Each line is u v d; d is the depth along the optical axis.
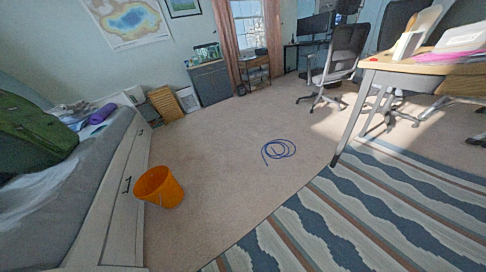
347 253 0.507
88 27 1.277
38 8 1.080
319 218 0.655
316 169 0.915
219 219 0.754
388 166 0.798
